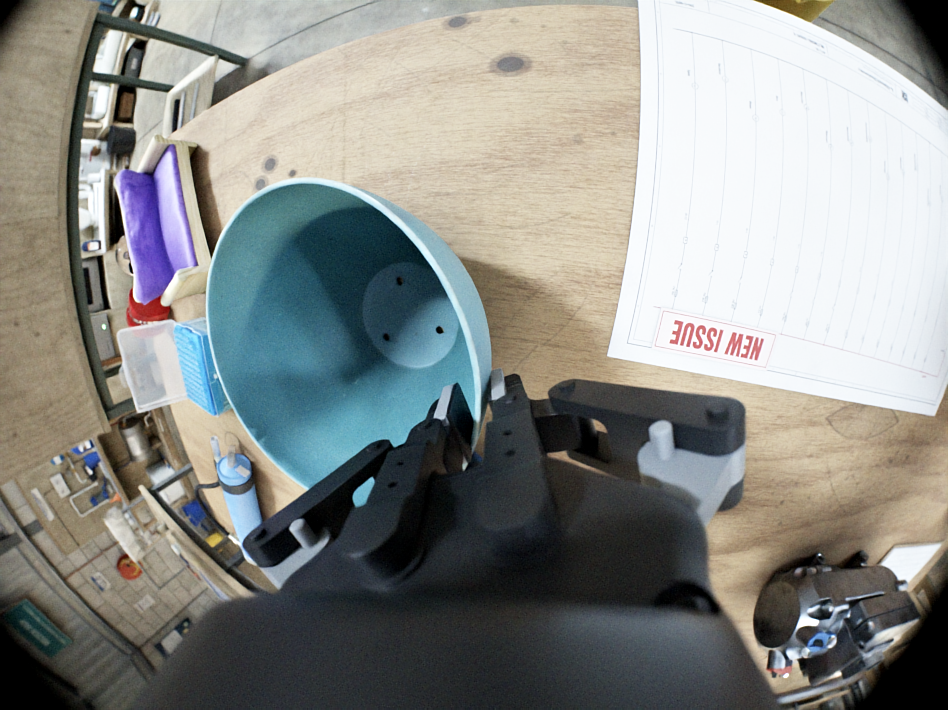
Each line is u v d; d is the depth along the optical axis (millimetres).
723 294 174
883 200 99
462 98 199
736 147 145
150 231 282
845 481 151
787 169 134
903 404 114
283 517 73
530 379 237
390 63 206
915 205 82
